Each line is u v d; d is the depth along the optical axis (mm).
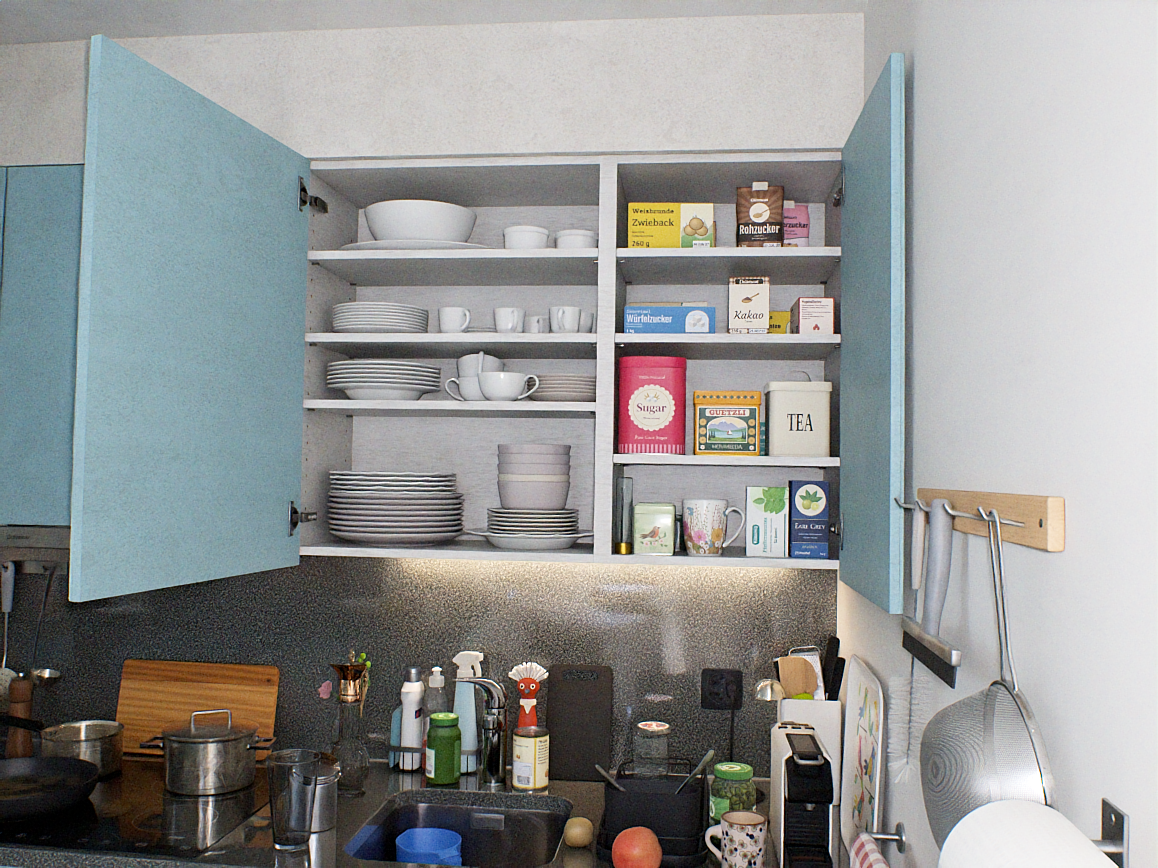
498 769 2069
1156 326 658
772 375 2176
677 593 2175
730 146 1881
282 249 1880
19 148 2040
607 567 2194
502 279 2171
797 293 2177
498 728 2039
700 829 1755
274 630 2270
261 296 1812
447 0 1847
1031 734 809
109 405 1426
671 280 2150
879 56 1698
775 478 2166
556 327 1966
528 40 1932
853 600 1920
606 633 2188
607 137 1907
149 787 2006
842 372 1830
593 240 2006
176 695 2254
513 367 2238
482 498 2234
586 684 2171
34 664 2299
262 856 1664
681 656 2169
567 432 2219
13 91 2047
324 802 1790
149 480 1513
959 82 1169
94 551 1398
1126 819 685
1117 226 721
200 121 1627
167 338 1552
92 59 1402
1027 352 920
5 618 2319
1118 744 707
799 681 2039
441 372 2256
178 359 1579
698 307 1926
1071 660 800
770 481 2167
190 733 1989
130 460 1470
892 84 1423
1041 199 884
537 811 2021
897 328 1409
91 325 1389
